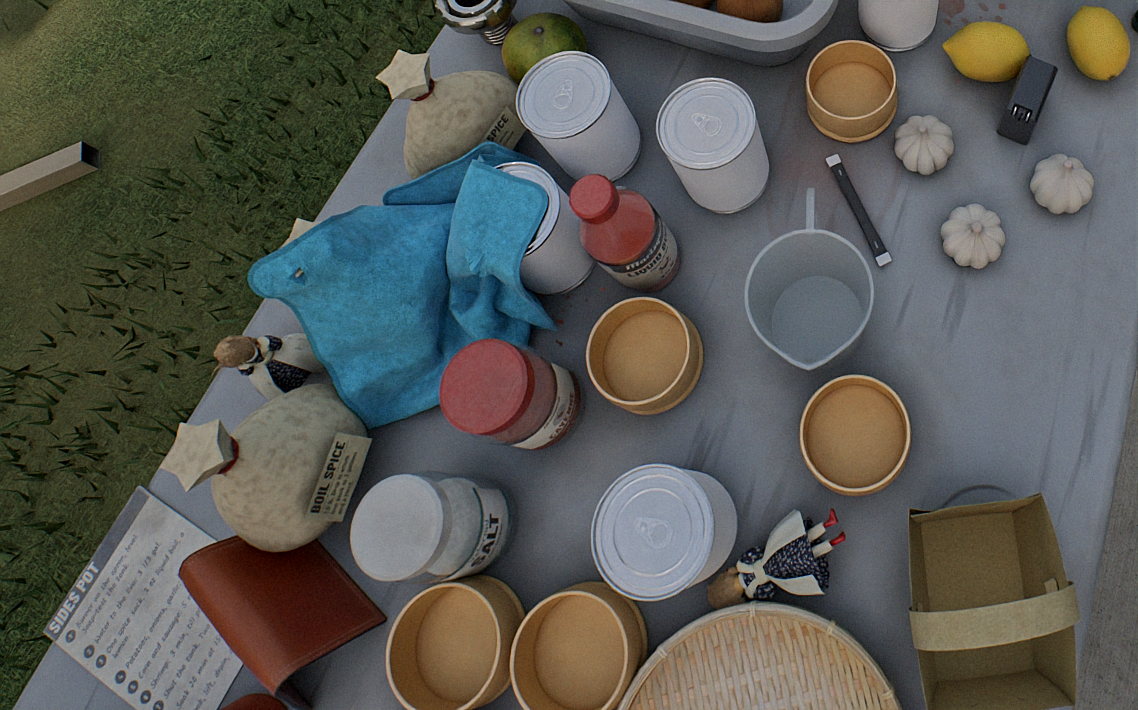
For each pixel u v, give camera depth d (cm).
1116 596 113.7
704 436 60.9
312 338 55.5
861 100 75.4
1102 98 76.9
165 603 52.9
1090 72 75.0
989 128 75.2
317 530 52.3
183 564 47.8
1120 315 65.9
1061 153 73.9
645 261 60.3
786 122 75.5
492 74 69.3
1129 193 71.7
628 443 60.5
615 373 62.2
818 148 74.1
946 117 75.8
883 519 57.8
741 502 58.3
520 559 55.8
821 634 52.8
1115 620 112.0
